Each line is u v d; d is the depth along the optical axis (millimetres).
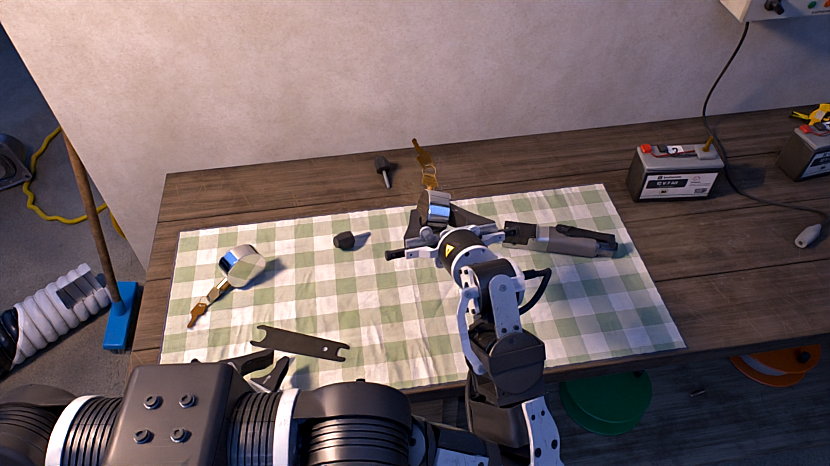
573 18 1131
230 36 1054
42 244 2265
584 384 1581
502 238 760
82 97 1099
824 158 1180
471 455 583
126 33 1022
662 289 1043
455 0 1068
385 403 530
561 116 1307
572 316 1007
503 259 656
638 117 1343
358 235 1114
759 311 1011
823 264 1076
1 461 492
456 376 935
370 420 518
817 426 1584
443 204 803
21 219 2353
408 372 940
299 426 551
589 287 1046
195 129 1189
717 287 1045
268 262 1092
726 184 1217
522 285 633
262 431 509
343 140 1266
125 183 1263
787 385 1658
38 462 501
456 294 1039
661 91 1297
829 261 1081
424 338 981
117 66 1064
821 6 1087
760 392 1650
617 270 1071
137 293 2107
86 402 539
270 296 1041
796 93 1362
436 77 1183
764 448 1546
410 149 1300
